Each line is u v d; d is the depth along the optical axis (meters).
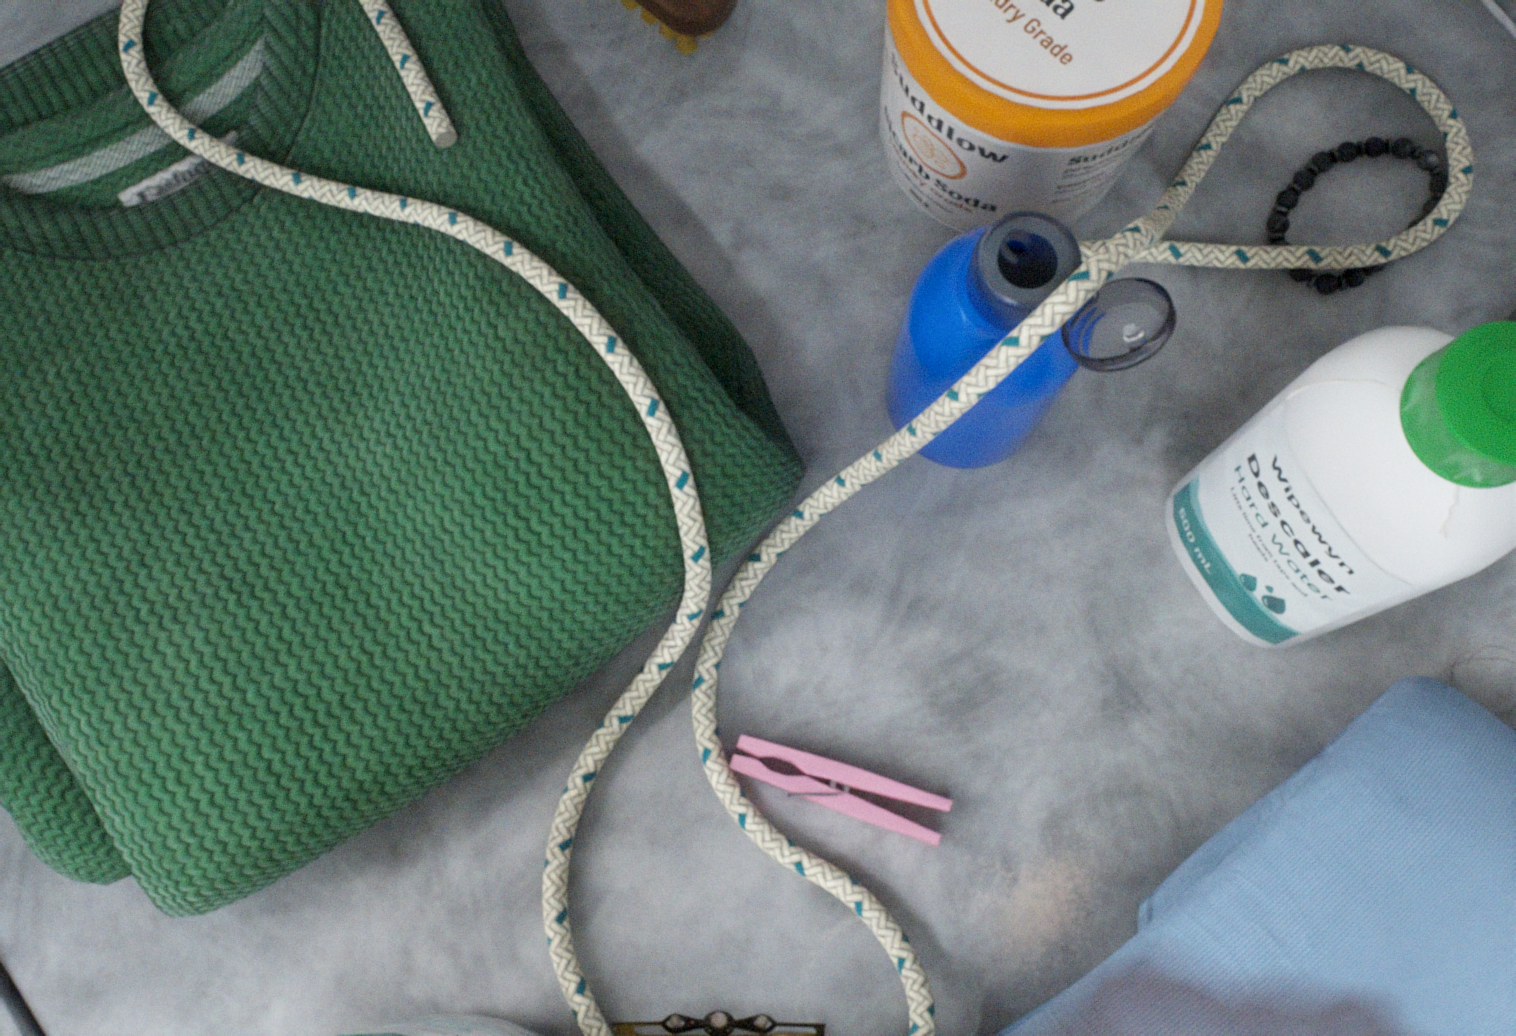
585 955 0.553
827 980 0.551
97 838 0.529
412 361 0.555
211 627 0.531
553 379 0.536
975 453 0.567
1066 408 0.597
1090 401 0.598
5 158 0.608
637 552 0.535
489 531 0.533
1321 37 0.631
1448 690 0.550
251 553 0.542
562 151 0.602
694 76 0.627
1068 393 0.598
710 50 0.630
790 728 0.570
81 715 0.522
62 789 0.529
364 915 0.556
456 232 0.550
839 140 0.621
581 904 0.557
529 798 0.565
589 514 0.532
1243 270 0.609
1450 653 0.576
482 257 0.553
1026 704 0.572
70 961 0.553
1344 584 0.471
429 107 0.567
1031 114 0.502
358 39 0.605
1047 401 0.520
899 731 0.570
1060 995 0.545
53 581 0.535
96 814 0.529
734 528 0.545
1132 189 0.616
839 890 0.550
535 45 0.630
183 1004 0.550
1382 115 0.623
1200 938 0.502
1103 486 0.590
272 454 0.554
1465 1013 0.514
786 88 0.626
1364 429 0.418
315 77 0.607
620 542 0.534
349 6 0.611
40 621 0.531
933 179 0.577
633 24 0.632
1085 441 0.594
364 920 0.556
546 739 0.570
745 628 0.579
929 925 0.555
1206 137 0.613
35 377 0.567
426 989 0.551
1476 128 0.622
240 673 0.528
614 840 0.562
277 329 0.571
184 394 0.563
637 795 0.565
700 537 0.531
